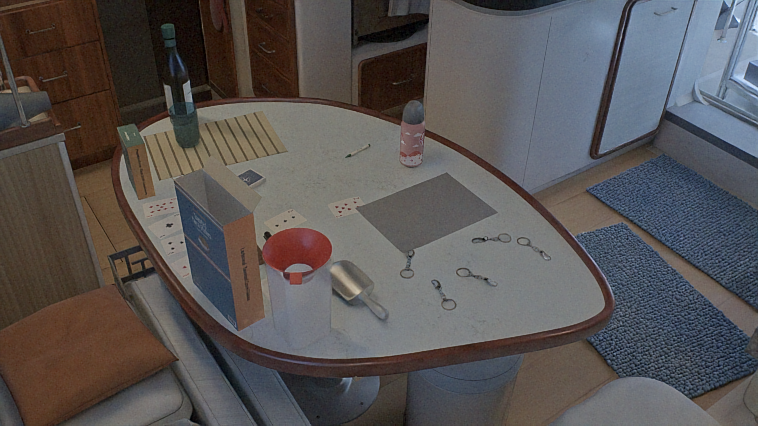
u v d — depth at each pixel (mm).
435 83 2738
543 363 2341
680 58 3093
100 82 2946
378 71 3306
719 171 3146
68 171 1741
